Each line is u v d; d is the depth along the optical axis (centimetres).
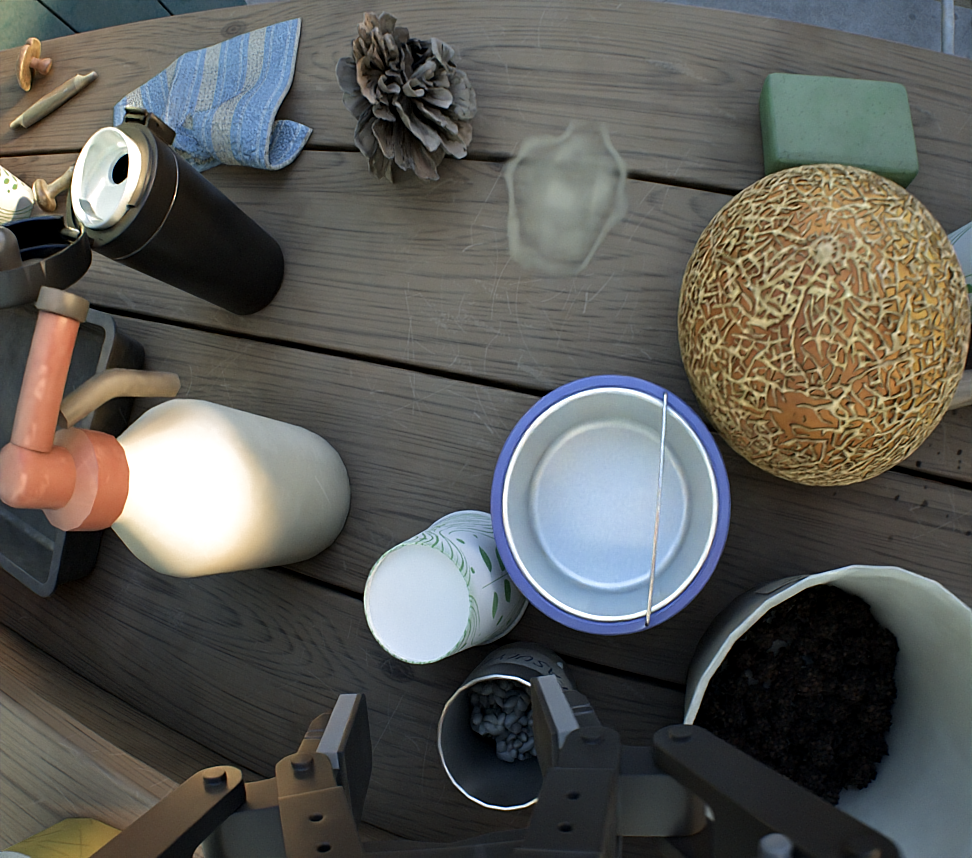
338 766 12.7
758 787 9.2
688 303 27.9
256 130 43.4
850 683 29.1
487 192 41.3
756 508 34.4
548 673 31.3
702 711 32.0
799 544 33.5
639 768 11.5
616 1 40.9
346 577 40.2
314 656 40.1
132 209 29.7
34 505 19.9
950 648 23.8
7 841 19.5
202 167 47.6
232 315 45.3
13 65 59.8
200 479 26.4
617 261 38.4
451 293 41.0
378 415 41.1
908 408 21.9
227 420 29.1
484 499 38.6
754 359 24.2
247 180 46.7
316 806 9.5
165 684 42.8
